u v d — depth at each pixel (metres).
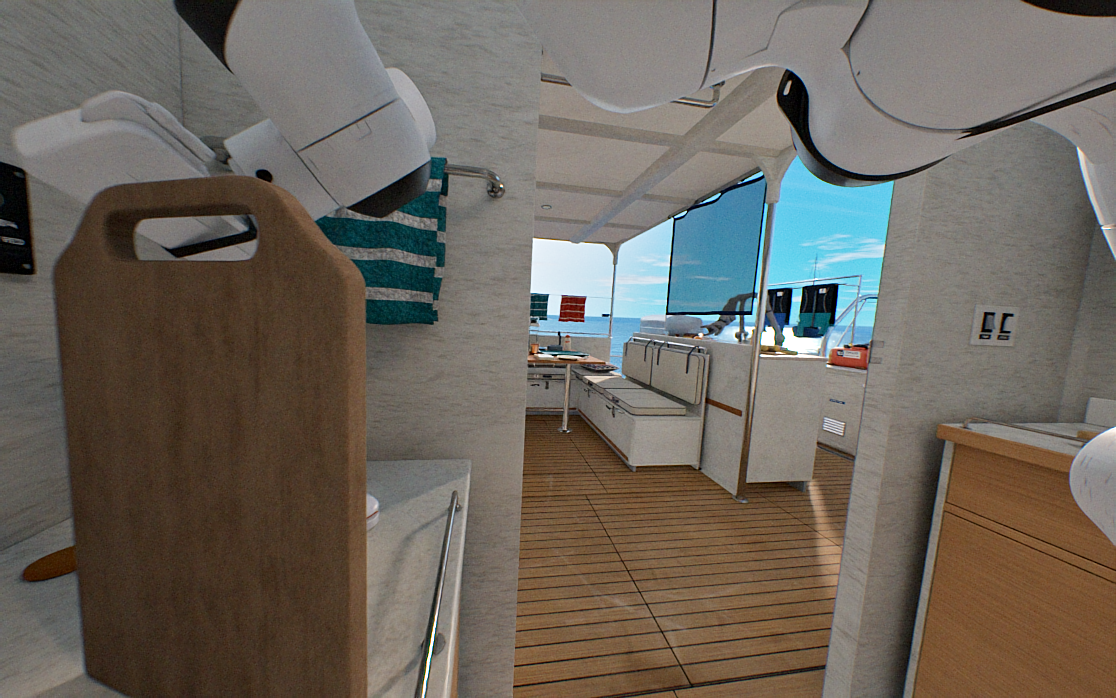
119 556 0.210
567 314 4.134
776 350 2.170
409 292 0.538
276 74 0.213
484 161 0.608
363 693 0.180
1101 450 0.232
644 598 1.284
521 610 1.206
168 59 0.502
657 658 1.056
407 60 0.572
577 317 4.165
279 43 0.204
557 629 1.139
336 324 0.154
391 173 0.263
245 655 0.187
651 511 1.880
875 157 0.210
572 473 2.299
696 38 0.184
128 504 0.204
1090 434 0.638
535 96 0.610
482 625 0.696
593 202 2.767
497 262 0.629
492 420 0.657
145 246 0.478
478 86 0.594
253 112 0.545
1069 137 0.173
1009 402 0.865
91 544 0.217
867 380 0.860
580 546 1.562
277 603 0.178
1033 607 0.658
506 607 0.701
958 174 0.771
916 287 0.784
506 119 0.606
